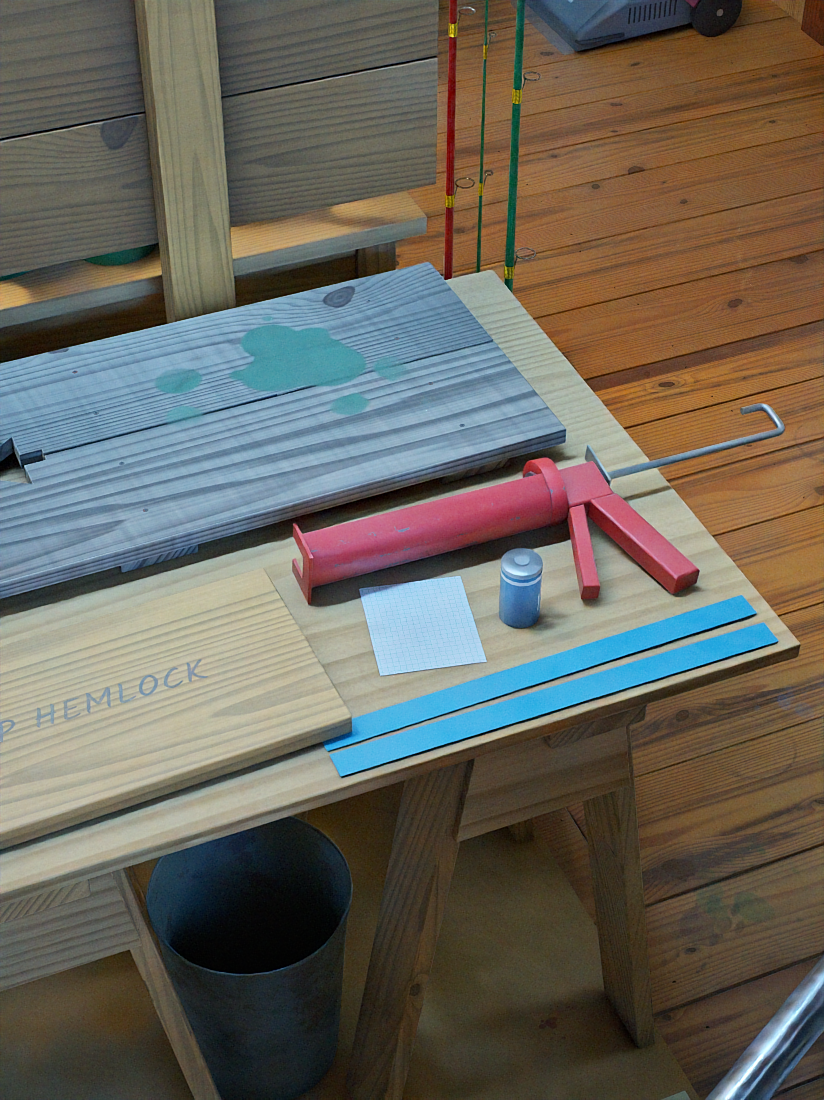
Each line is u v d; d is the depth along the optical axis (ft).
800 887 7.274
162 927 6.297
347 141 5.967
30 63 5.377
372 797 7.613
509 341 6.004
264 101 5.757
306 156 5.942
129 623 4.905
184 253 5.833
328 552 4.975
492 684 4.819
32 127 5.505
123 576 5.144
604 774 5.507
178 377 5.654
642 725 7.927
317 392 5.601
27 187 5.622
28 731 4.613
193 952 6.635
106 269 6.118
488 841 7.439
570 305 10.348
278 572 5.158
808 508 9.030
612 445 5.593
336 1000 6.387
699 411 9.611
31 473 5.304
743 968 6.985
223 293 5.987
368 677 4.849
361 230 6.307
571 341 10.086
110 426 5.472
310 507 5.244
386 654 4.909
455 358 5.735
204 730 4.613
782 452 9.353
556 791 5.465
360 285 6.043
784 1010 3.534
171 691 4.716
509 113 12.024
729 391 9.743
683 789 7.656
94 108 5.546
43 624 4.998
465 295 6.206
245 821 4.501
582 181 11.375
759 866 7.367
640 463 5.528
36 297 5.992
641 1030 6.634
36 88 5.433
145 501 5.211
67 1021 6.795
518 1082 6.606
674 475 9.212
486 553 5.220
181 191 5.689
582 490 5.234
